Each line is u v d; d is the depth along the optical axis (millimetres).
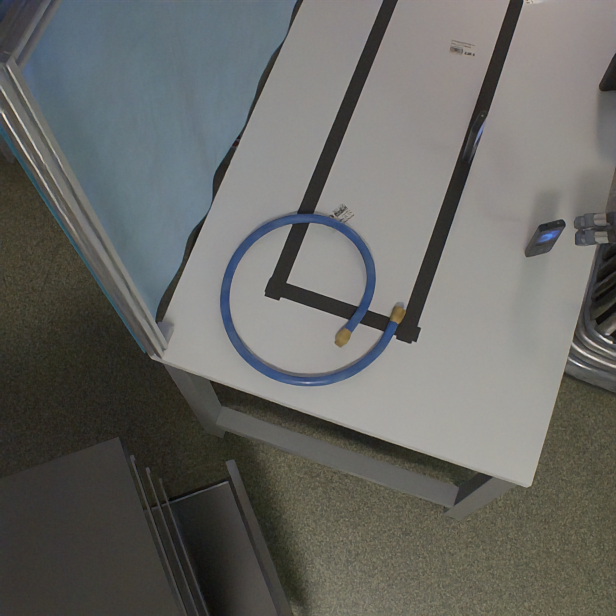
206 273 1695
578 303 1668
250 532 2057
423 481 2152
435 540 2323
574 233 1714
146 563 1492
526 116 1798
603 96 1813
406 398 1615
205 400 2000
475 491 1849
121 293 1298
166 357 1643
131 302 1353
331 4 1890
